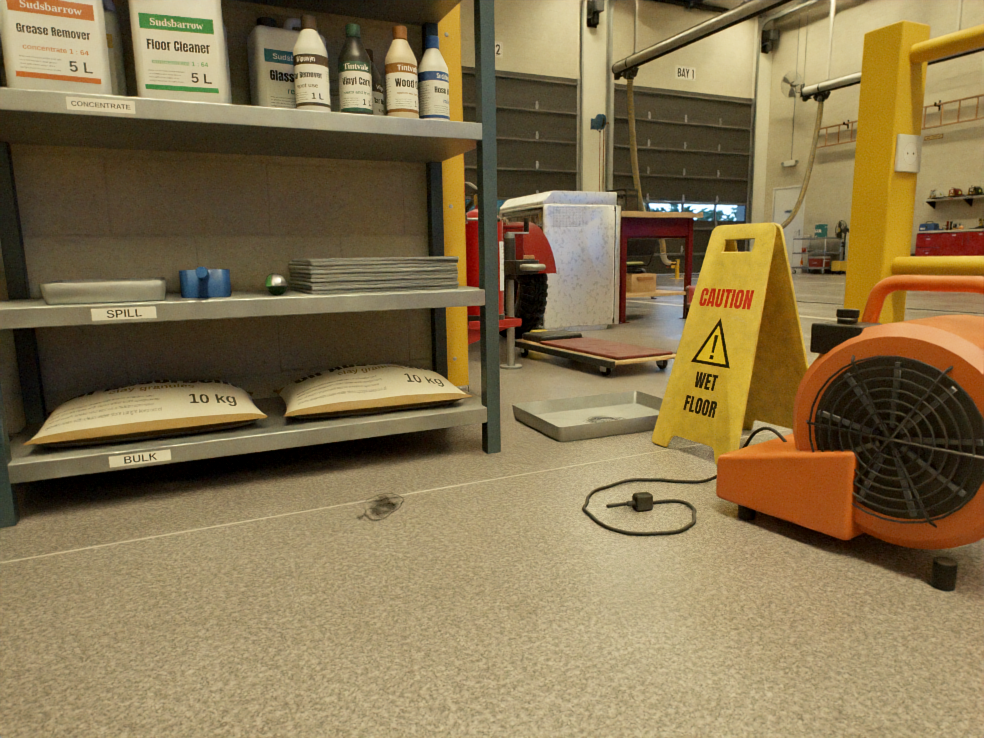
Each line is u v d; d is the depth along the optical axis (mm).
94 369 1791
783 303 1748
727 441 1675
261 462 1782
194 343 1886
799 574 1116
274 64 1682
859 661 877
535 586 1090
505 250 3118
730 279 1756
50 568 1182
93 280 1709
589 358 2995
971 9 12598
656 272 16219
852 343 1134
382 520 1375
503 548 1234
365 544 1261
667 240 16216
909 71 1517
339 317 2048
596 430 1956
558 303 4612
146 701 821
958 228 12793
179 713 798
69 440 1441
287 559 1203
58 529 1355
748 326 1680
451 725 770
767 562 1161
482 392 1820
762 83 16815
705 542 1245
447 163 2116
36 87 1343
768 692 819
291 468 1726
